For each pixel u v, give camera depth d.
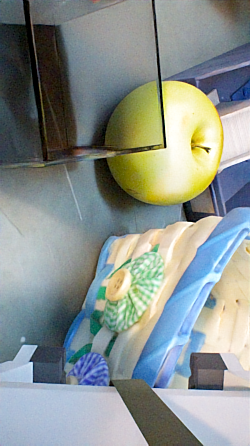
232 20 0.399
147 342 0.194
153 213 0.343
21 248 0.261
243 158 0.365
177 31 0.345
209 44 0.376
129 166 0.266
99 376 0.209
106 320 0.234
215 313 0.340
